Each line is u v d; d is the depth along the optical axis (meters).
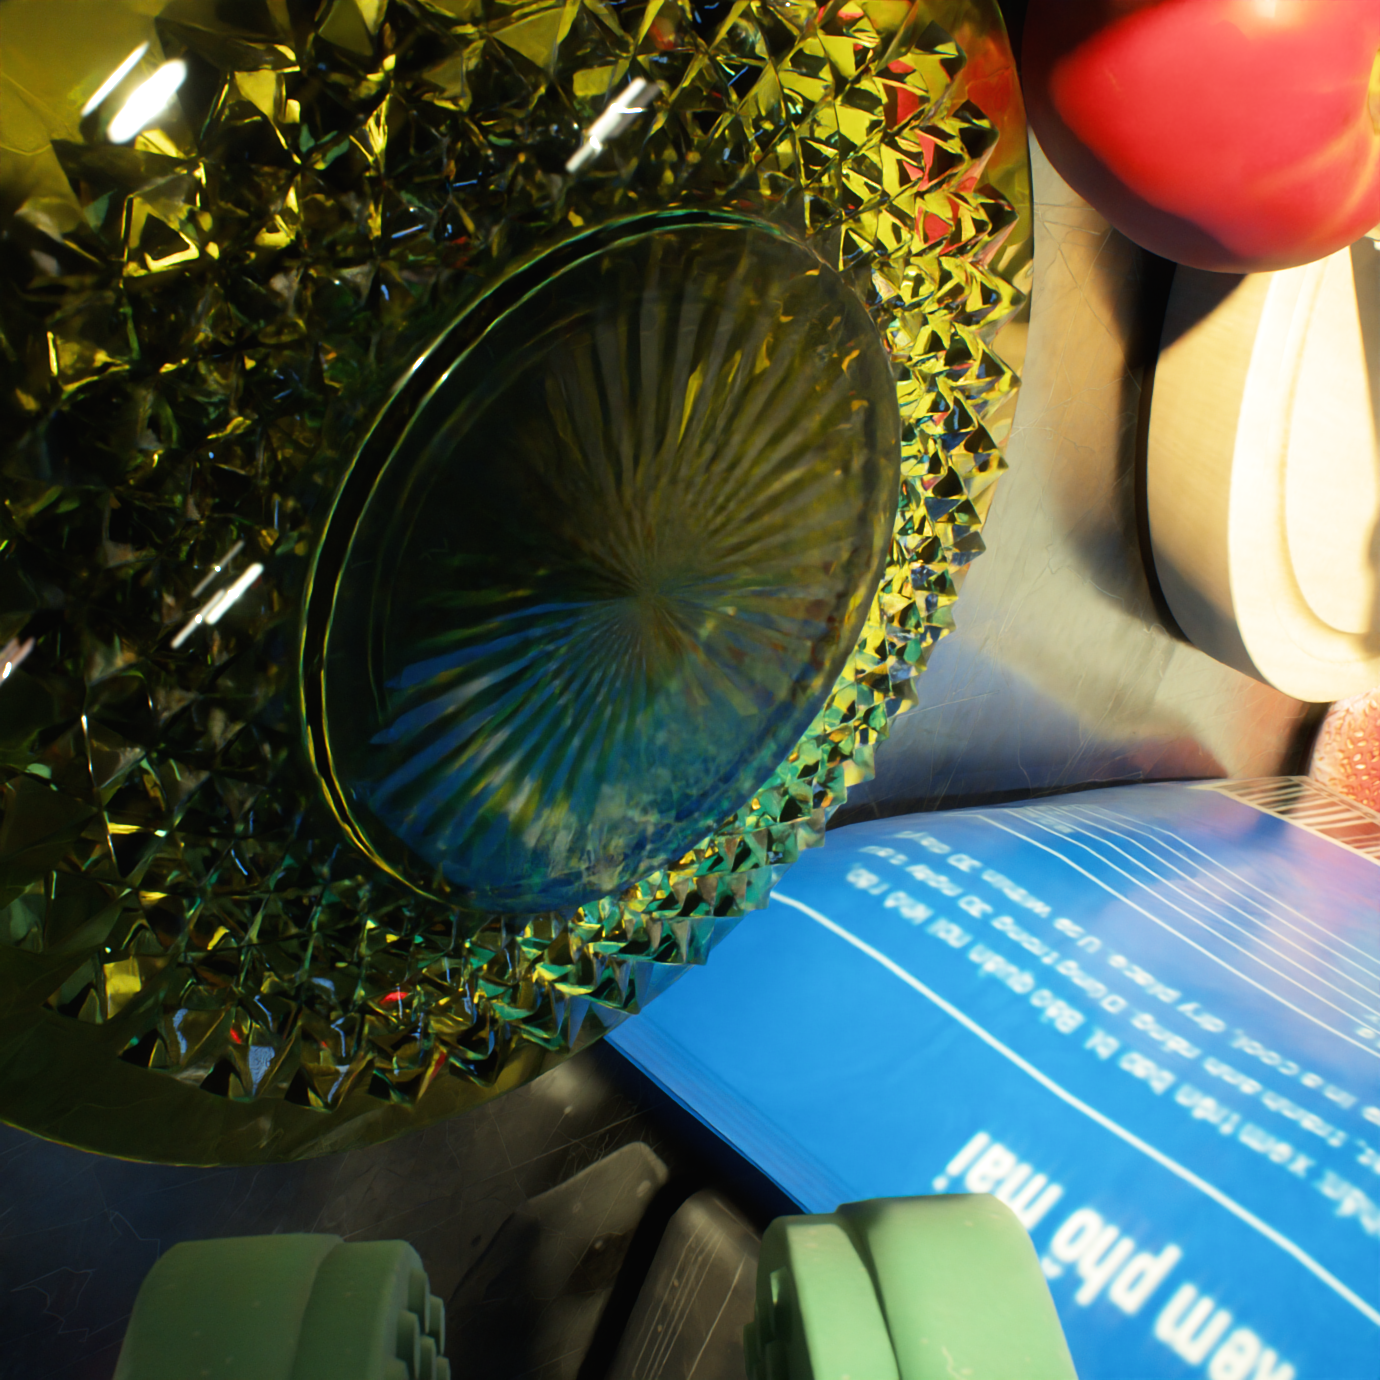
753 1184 0.308
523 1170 0.288
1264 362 0.295
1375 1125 0.235
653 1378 0.300
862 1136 0.241
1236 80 0.207
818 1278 0.067
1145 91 0.212
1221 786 0.383
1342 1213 0.222
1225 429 0.302
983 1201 0.072
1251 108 0.209
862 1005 0.257
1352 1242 0.219
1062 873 0.285
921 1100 0.244
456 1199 0.279
